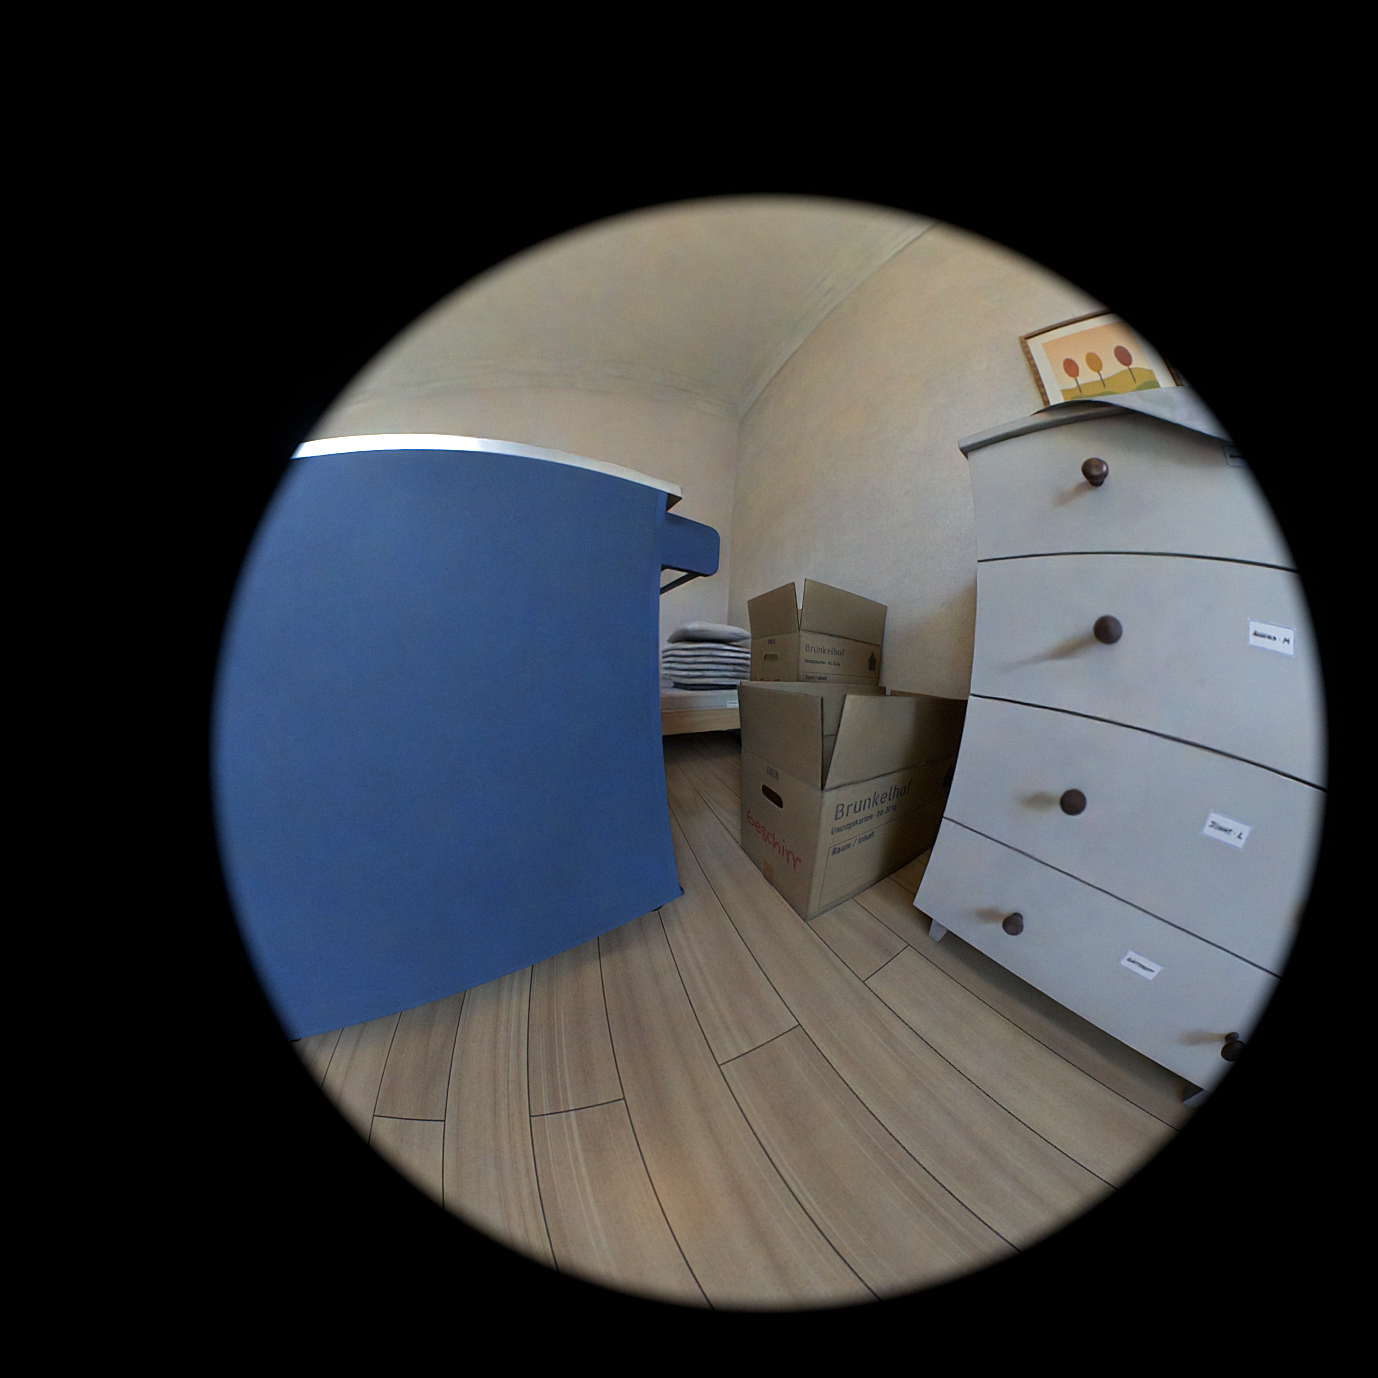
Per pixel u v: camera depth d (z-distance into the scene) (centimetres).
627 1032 29.2
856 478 90.0
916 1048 27.2
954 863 39.9
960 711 62.6
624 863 42.0
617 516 28.3
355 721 11.8
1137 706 16.2
